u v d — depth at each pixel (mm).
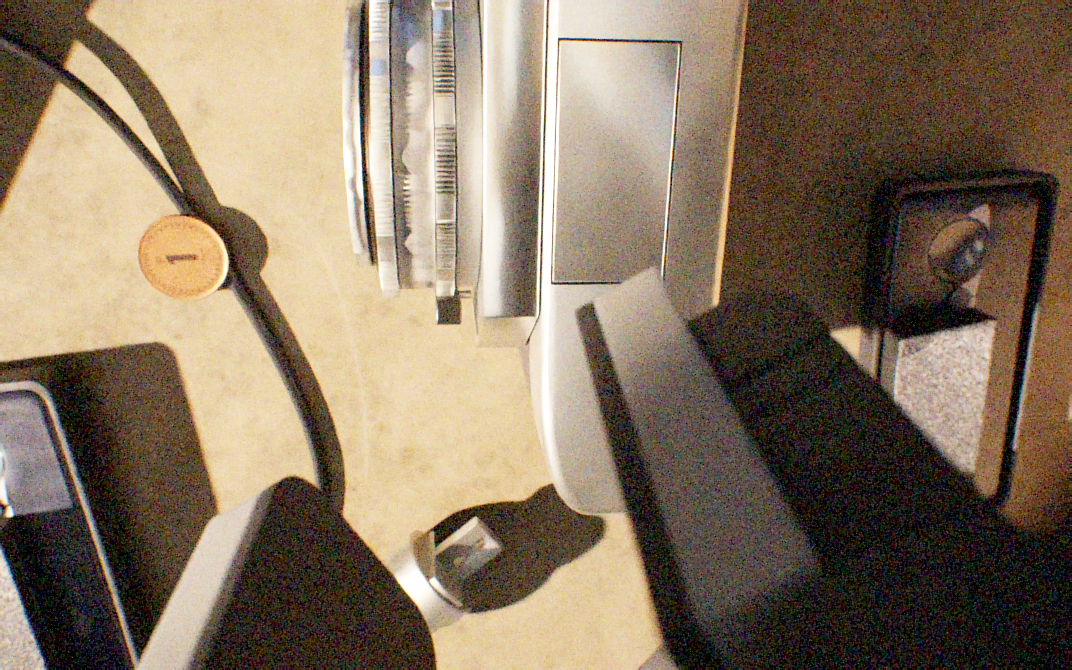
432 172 152
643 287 59
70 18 208
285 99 221
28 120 215
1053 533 302
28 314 230
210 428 248
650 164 150
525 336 173
